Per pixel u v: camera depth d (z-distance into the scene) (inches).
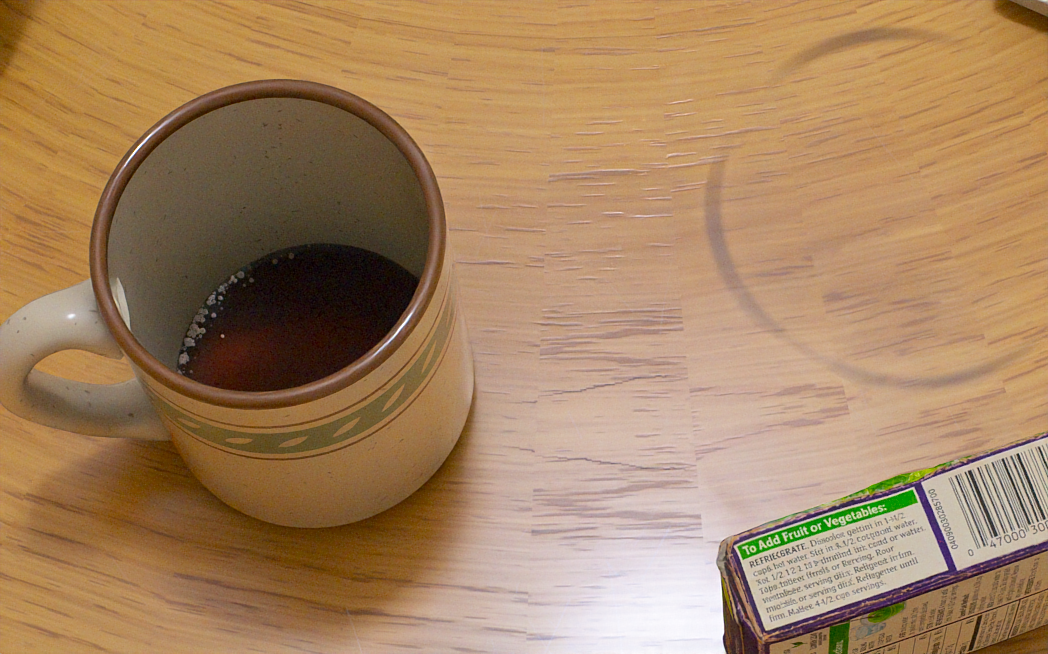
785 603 24.84
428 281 24.79
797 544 25.05
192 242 27.35
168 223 26.63
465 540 28.05
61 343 25.13
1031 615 26.95
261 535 28.10
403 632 27.73
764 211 29.25
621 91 29.75
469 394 27.98
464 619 27.77
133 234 25.90
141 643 27.72
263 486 26.60
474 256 29.11
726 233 29.17
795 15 30.04
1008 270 28.99
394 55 29.93
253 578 27.94
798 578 24.93
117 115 29.74
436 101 29.74
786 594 24.88
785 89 29.73
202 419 25.06
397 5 30.14
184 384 24.48
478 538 28.06
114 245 25.36
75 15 30.17
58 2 30.23
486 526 28.10
